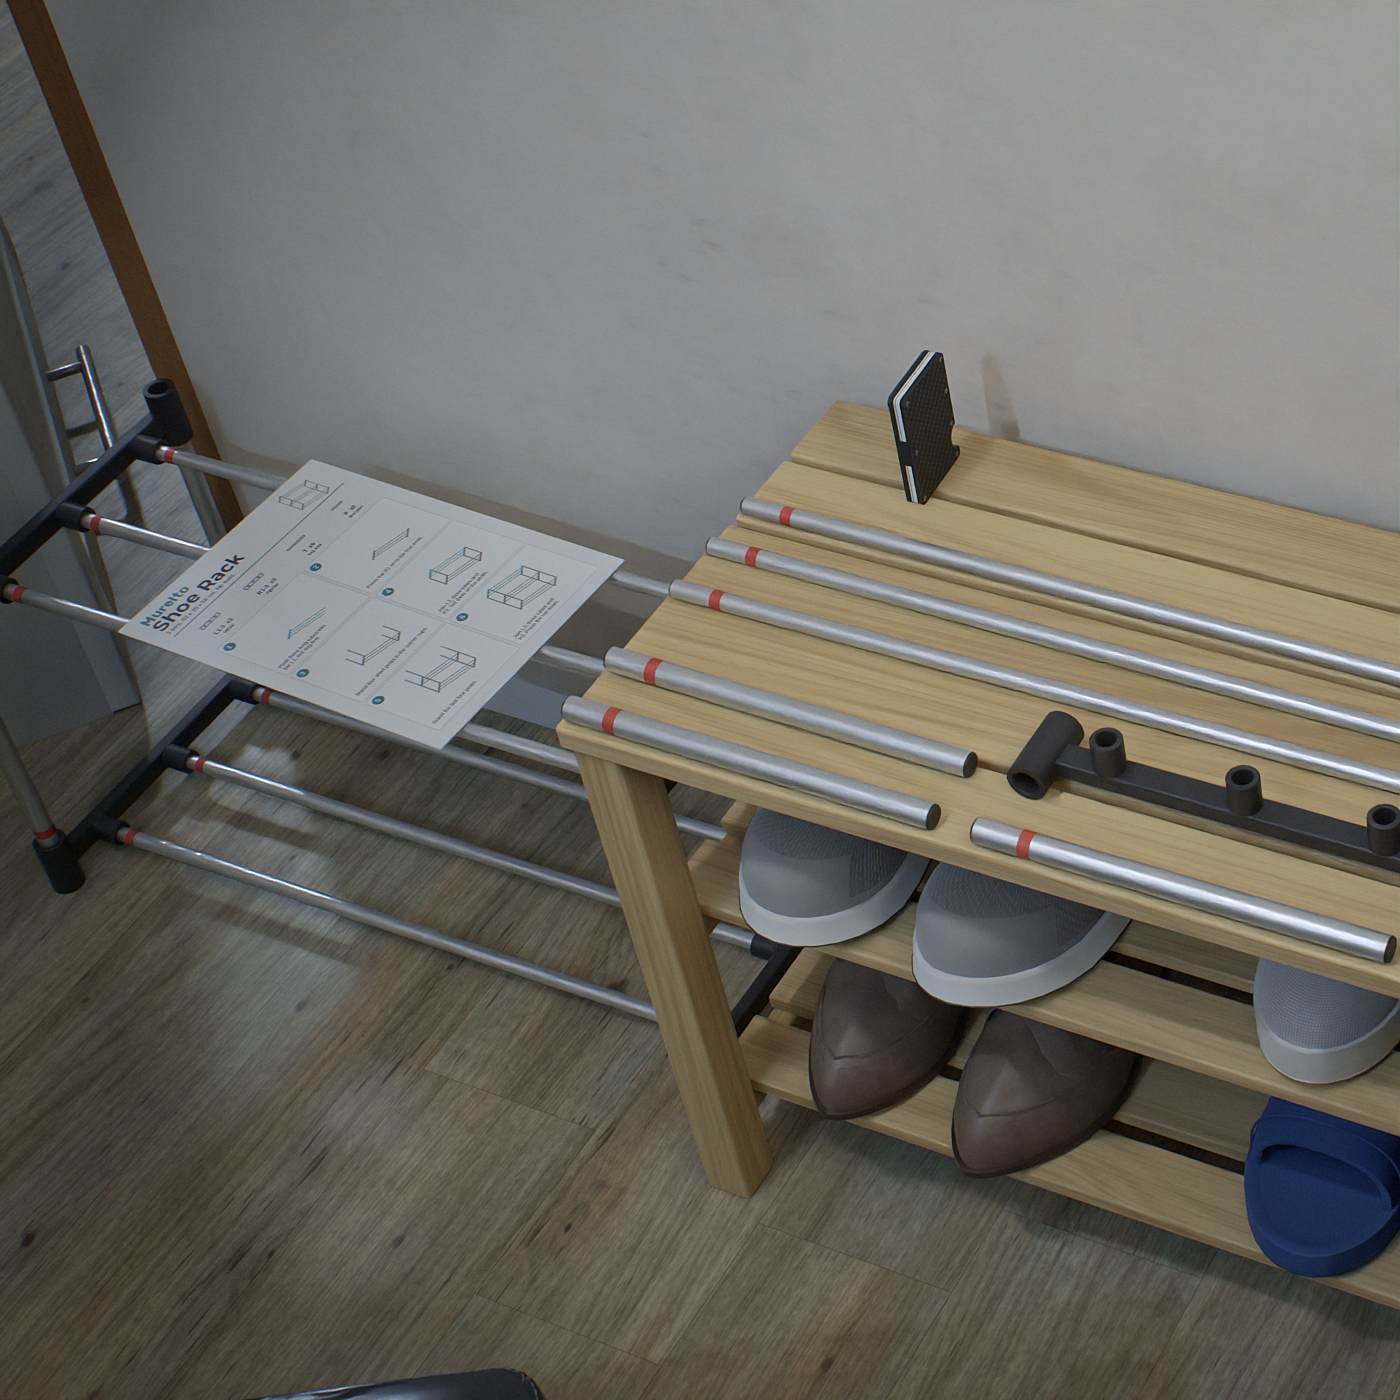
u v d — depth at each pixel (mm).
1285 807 1683
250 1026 2254
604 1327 2026
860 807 1727
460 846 2335
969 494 1940
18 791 2303
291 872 2371
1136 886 1661
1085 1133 1994
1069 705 1786
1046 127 1818
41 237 3083
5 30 3408
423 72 2031
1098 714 1778
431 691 2083
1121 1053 2006
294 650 2127
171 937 2329
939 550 1883
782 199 1959
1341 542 1876
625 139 1987
